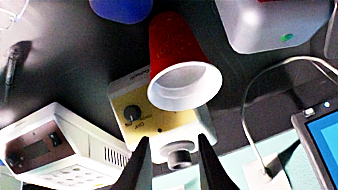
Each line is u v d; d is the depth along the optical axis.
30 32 0.271
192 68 0.294
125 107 0.351
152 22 0.289
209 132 0.365
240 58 0.395
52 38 0.286
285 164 0.457
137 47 0.332
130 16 0.234
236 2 0.146
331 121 0.296
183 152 0.359
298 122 0.316
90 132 0.438
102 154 0.445
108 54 0.331
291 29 0.147
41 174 0.424
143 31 0.311
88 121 0.462
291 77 0.477
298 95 0.497
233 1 0.149
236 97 0.497
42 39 0.284
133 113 0.331
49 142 0.383
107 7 0.222
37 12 0.251
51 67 0.326
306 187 0.418
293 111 0.485
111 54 0.332
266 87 0.489
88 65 0.340
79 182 0.507
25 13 0.248
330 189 0.265
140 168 0.076
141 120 0.345
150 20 0.298
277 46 0.170
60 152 0.387
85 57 0.326
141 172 0.077
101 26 0.290
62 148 0.384
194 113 0.328
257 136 0.494
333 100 0.307
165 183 0.544
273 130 0.485
